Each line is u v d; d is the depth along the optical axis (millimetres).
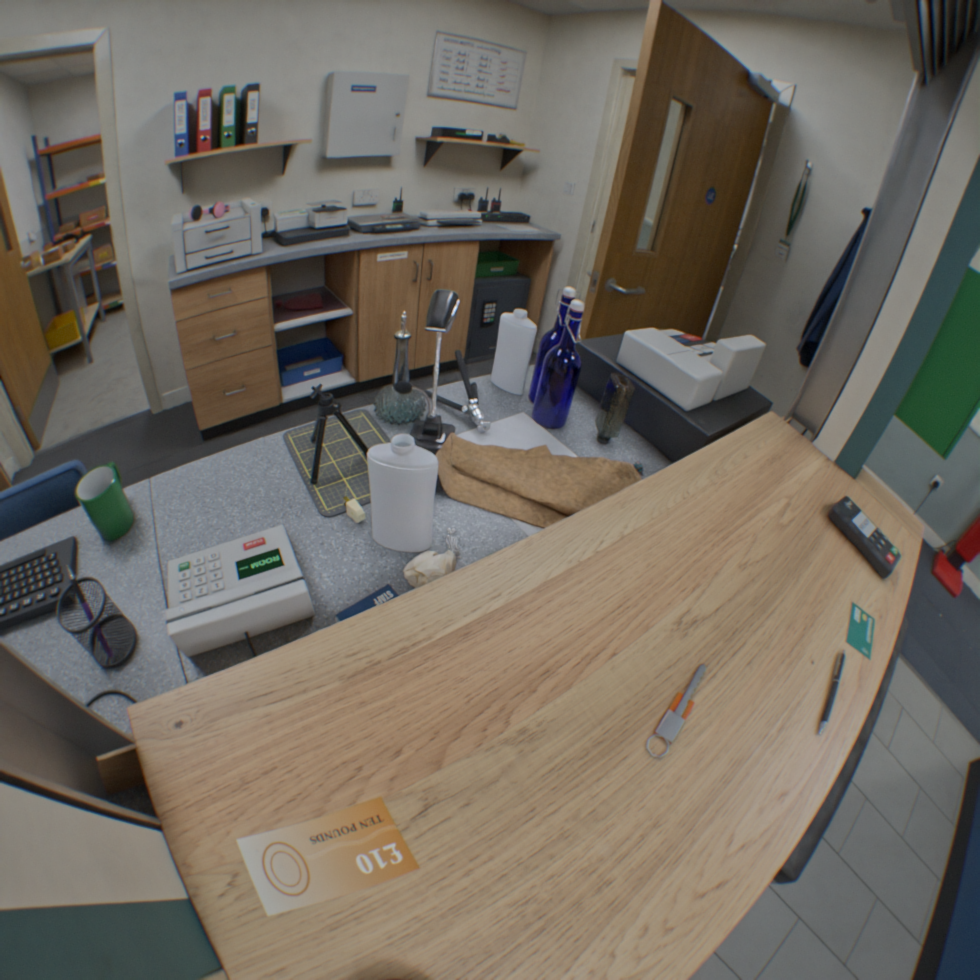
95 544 546
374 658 394
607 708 385
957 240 400
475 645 420
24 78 1335
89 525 567
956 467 2014
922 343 534
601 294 1445
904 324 554
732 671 421
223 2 950
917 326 532
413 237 1981
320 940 200
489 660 410
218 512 644
